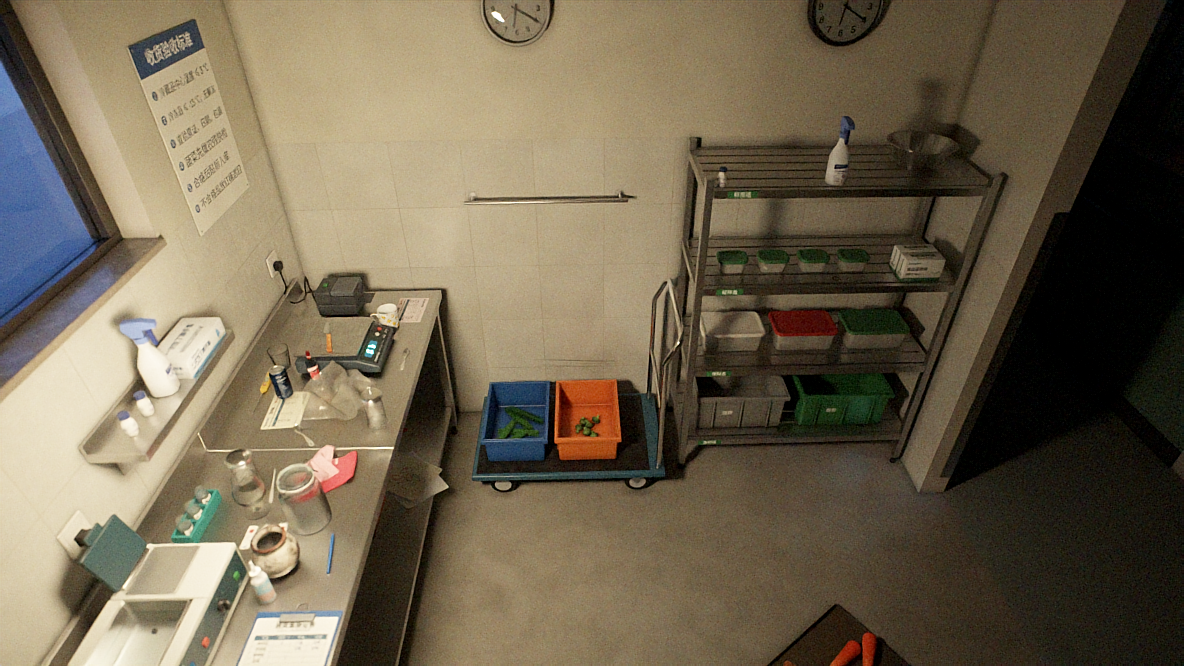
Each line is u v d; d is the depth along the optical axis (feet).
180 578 5.422
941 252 9.590
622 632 8.536
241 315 8.272
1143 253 11.222
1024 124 7.729
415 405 11.832
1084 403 12.043
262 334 8.651
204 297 7.454
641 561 9.404
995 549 9.515
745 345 10.158
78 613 5.436
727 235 10.022
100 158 6.138
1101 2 6.572
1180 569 9.239
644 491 10.443
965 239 8.977
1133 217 11.343
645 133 9.075
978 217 8.331
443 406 11.862
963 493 10.358
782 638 8.454
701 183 8.218
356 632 7.838
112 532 5.356
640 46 8.412
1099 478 10.590
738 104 8.875
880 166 8.608
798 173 8.415
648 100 8.814
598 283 10.455
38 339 5.214
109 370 5.919
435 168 9.281
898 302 10.669
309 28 8.172
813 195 8.061
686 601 8.890
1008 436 11.369
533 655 8.289
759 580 9.141
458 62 8.463
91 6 5.796
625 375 11.558
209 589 5.354
